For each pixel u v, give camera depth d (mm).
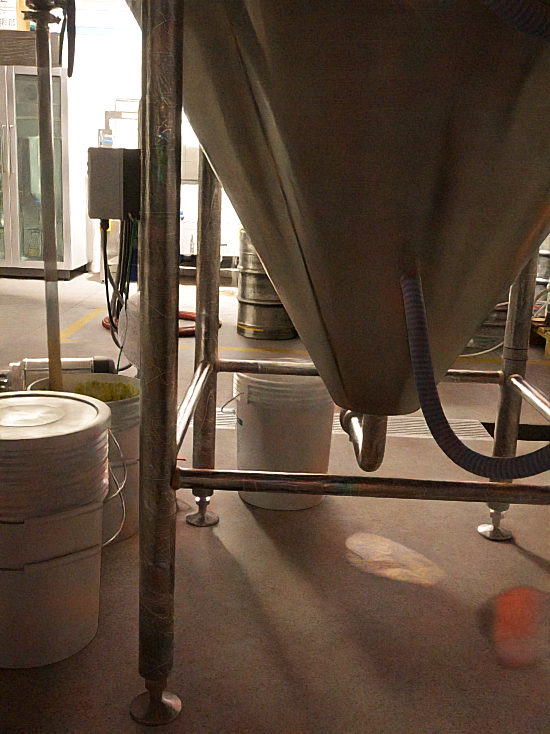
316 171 1259
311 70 1149
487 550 2054
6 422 1460
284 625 1670
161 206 1167
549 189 1305
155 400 1234
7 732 1320
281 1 1100
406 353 1470
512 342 2012
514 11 793
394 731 1363
